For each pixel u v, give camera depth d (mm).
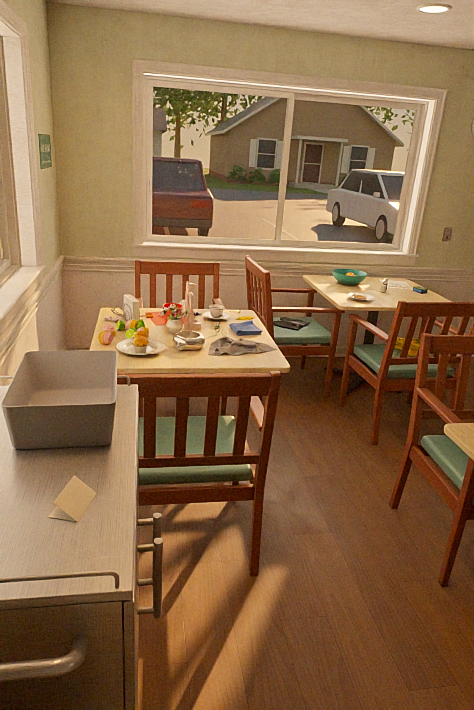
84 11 3383
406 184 4284
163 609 1963
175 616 1938
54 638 852
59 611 833
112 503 1044
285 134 3968
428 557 2317
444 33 3426
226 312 3070
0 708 890
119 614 856
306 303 4381
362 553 2314
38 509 1012
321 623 1951
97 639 868
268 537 2370
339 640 1887
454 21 3129
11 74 2675
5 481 1088
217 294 3571
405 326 4613
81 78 3519
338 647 1860
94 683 904
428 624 1979
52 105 3550
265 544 2327
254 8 3151
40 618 832
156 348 2410
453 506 2085
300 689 1704
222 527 2413
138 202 3855
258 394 1822
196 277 4147
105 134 3667
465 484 1991
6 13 2295
